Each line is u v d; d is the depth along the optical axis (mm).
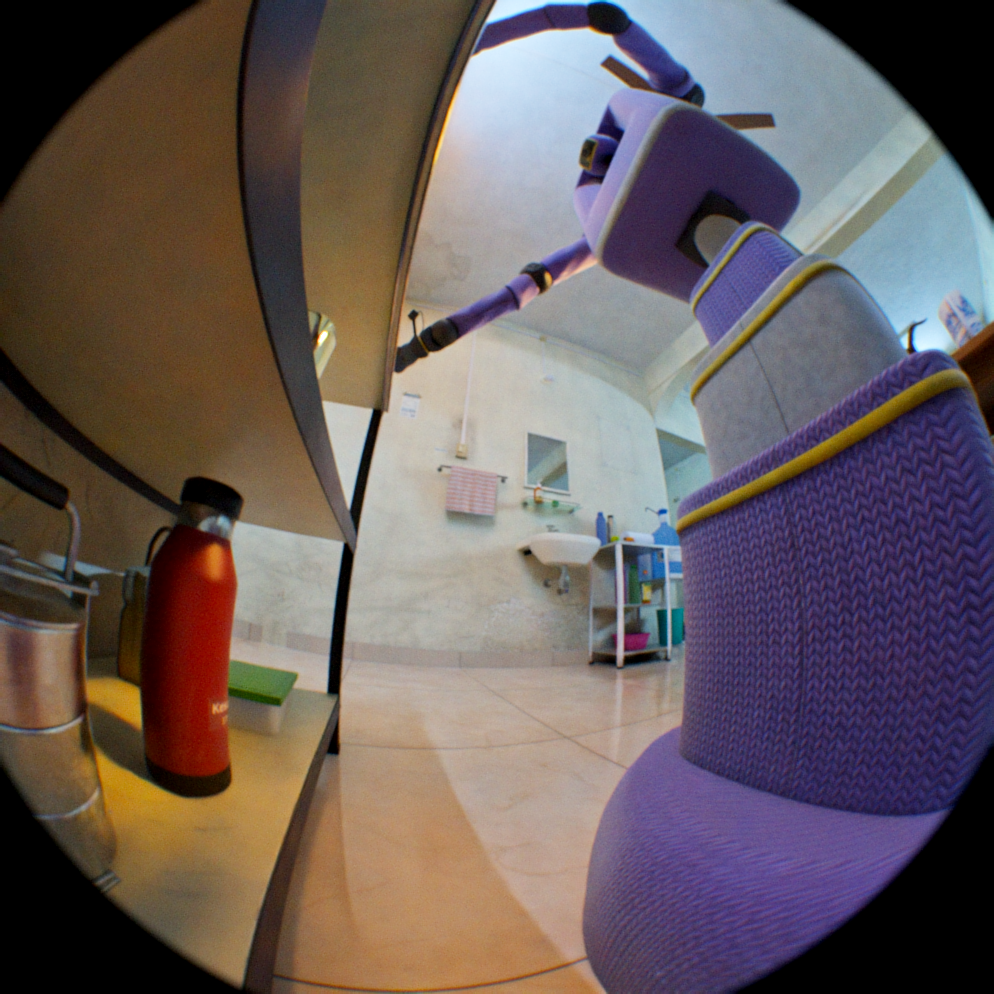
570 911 133
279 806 157
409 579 1848
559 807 362
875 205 615
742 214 337
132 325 109
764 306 229
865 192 614
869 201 628
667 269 528
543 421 2575
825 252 1211
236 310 121
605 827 185
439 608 1843
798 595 159
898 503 93
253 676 357
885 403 101
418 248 2164
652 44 185
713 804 128
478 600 1933
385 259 417
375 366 653
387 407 795
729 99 700
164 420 212
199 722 150
